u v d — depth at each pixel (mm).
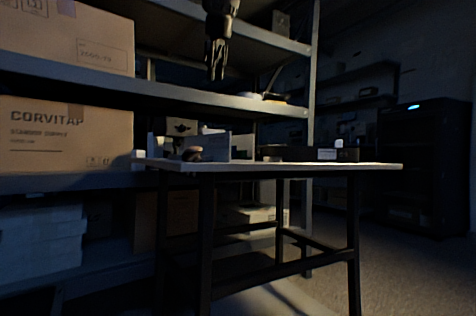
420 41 3035
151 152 847
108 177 968
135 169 1073
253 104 1319
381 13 3094
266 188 2224
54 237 985
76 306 1282
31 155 947
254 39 1326
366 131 3407
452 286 1614
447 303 1427
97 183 951
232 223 1547
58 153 984
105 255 1122
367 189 3464
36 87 1279
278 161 619
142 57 1814
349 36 3765
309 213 1551
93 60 966
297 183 3760
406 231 2680
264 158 628
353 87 3670
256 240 1343
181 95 1111
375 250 2080
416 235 2566
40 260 966
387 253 2035
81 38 949
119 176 987
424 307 1365
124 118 1099
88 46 959
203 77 7699
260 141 5348
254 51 1616
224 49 742
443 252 2162
